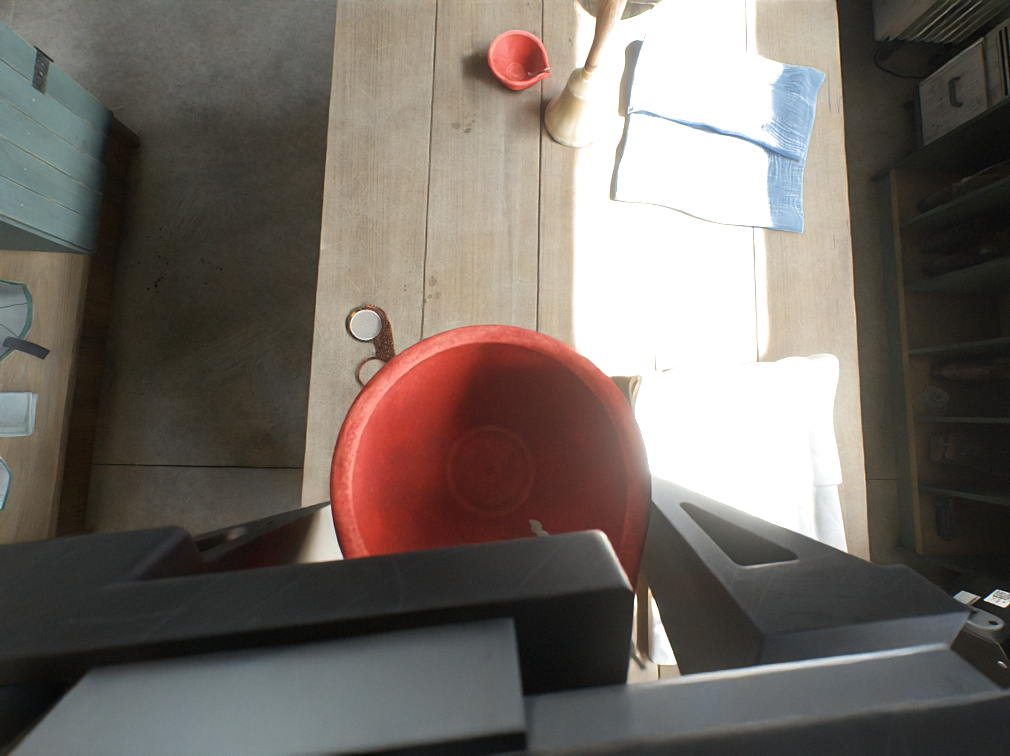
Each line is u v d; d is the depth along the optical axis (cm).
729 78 45.5
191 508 113.5
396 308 41.7
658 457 39.5
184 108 124.2
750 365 41.0
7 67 86.8
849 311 44.8
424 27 44.9
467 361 9.1
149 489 113.3
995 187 103.1
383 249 42.2
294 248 122.2
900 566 5.4
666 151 44.7
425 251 43.2
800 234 45.3
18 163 89.4
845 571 5.4
